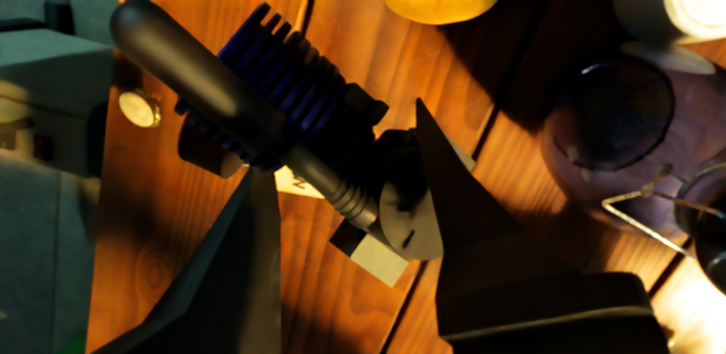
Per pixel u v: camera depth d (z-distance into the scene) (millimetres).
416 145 148
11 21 789
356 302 359
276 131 113
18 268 1132
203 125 135
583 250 312
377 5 275
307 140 134
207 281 126
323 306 366
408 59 284
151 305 396
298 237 346
